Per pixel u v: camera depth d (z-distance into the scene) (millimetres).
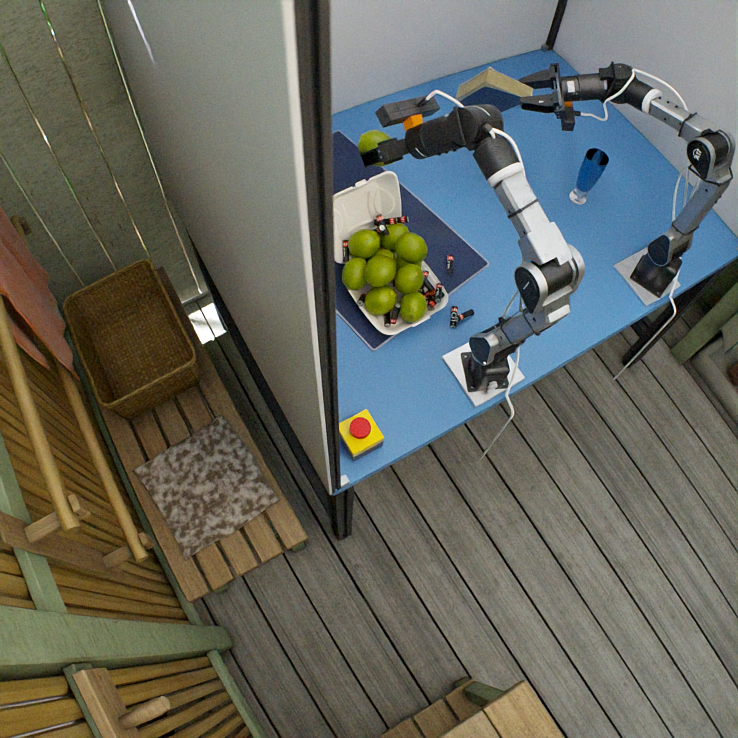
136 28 717
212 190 717
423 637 1743
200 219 1004
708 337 1956
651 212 1493
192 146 709
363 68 1498
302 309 537
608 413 2070
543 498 1937
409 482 1948
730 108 1299
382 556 1845
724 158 1059
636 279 1383
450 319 1323
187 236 1815
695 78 1349
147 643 961
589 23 1571
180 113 681
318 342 576
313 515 1894
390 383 1263
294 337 650
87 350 1518
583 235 1447
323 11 266
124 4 727
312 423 861
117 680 812
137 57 842
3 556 676
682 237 1208
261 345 1008
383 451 1202
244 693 1650
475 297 1358
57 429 1234
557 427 2043
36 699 571
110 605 980
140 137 1402
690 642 1734
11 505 740
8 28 968
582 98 1189
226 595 1774
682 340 2089
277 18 264
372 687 1675
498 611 1781
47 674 643
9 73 1050
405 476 1956
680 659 1711
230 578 1381
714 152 1008
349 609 1773
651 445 2024
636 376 2135
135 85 1062
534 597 1800
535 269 860
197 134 633
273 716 1625
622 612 1780
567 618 1773
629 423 2057
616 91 1150
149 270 1603
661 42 1383
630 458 2012
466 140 856
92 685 634
